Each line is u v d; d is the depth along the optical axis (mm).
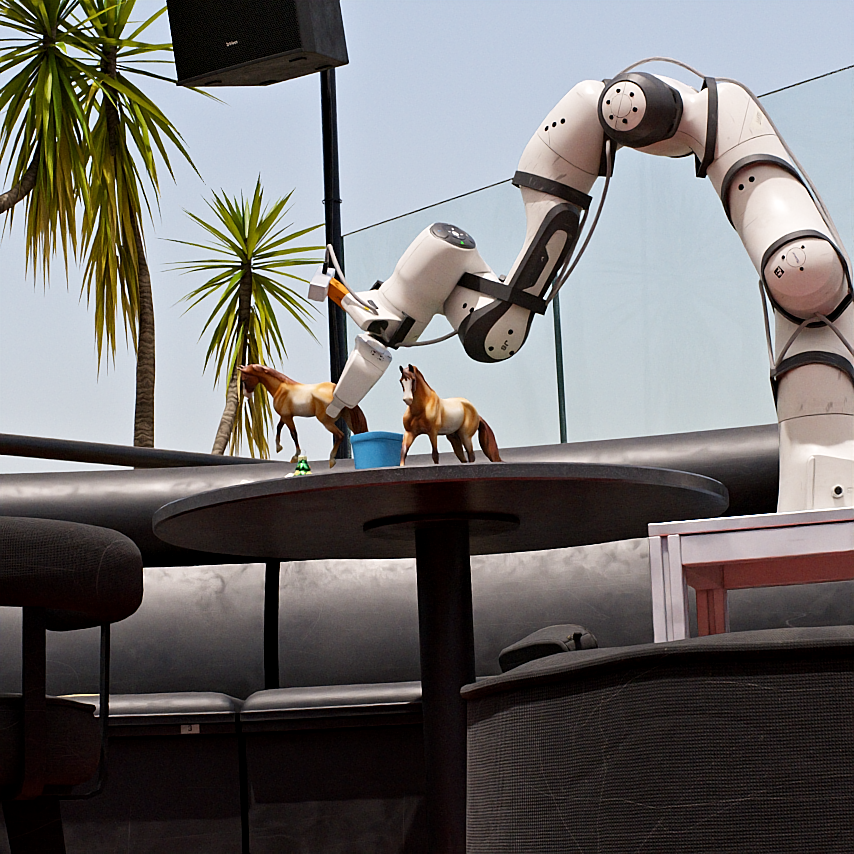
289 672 3968
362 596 4016
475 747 1260
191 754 3518
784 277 2778
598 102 2961
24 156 6224
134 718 3474
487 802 1235
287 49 6045
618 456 4002
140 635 4000
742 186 2884
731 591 3849
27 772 2537
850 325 2889
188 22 6211
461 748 2924
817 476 2780
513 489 2712
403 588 4013
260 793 3512
